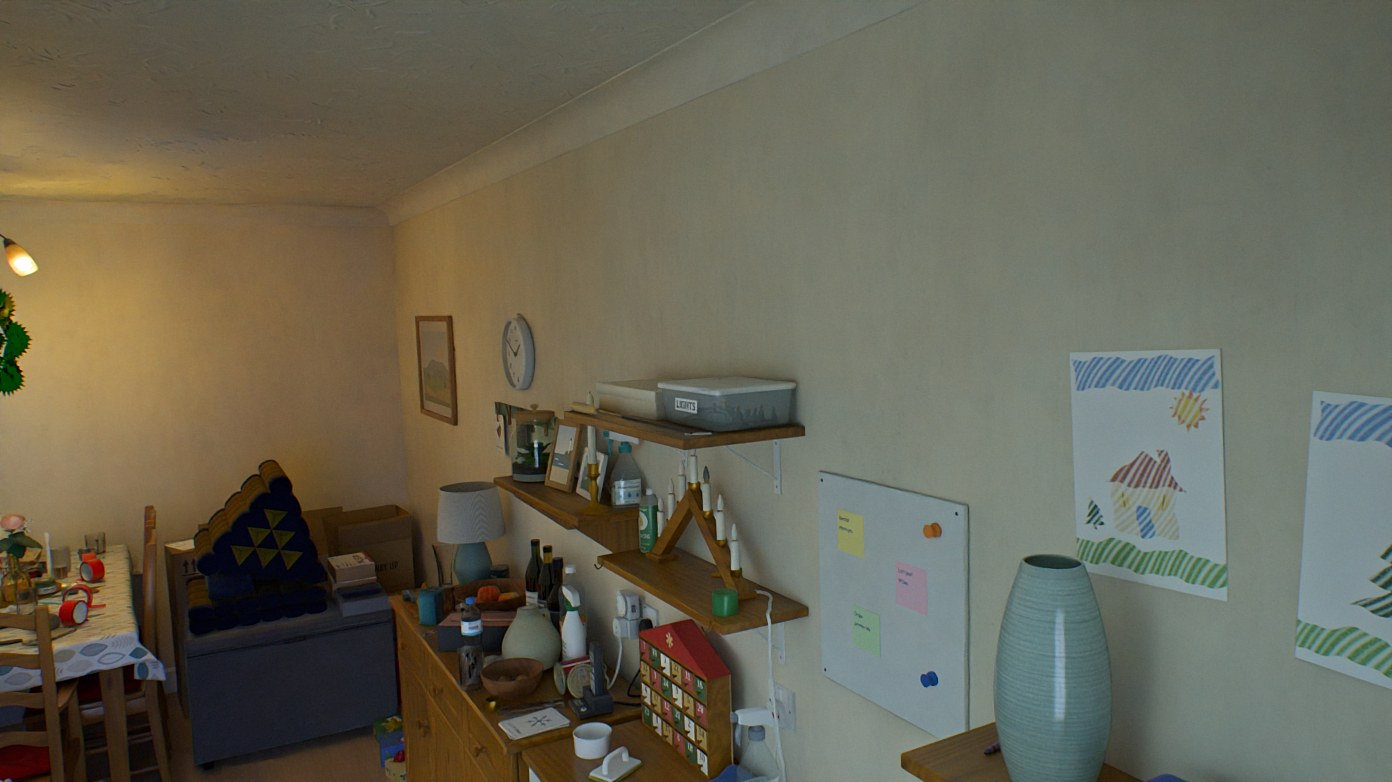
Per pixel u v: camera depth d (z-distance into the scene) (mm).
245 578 3997
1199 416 1114
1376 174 936
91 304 4393
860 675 1709
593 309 2697
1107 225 1207
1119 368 1204
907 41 1500
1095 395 1239
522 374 3176
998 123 1351
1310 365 1003
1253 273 1049
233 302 4684
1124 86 1171
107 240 4407
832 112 1680
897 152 1540
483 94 2396
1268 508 1053
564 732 2325
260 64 2044
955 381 1463
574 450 2655
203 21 1735
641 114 2326
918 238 1511
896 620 1610
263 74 2130
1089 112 1218
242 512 3887
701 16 1797
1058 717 1121
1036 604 1139
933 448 1517
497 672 2616
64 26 1739
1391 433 939
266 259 4744
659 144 2268
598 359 2692
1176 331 1134
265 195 4284
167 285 4539
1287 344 1022
